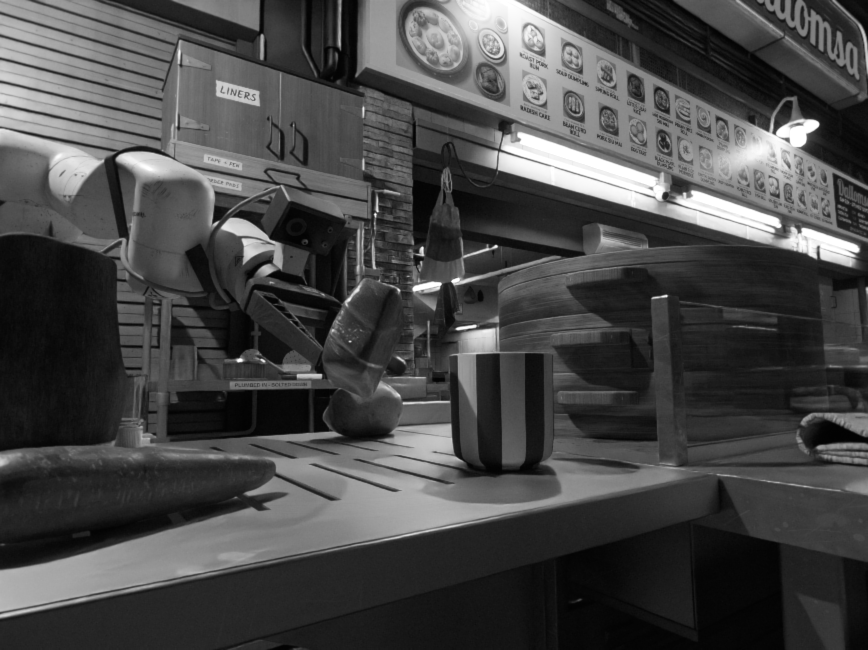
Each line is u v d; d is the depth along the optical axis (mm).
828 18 5057
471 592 512
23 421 378
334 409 663
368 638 450
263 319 468
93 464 248
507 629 533
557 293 688
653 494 349
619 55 3543
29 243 389
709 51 4127
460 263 2746
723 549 505
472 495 330
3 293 385
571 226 4670
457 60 2567
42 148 657
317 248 549
